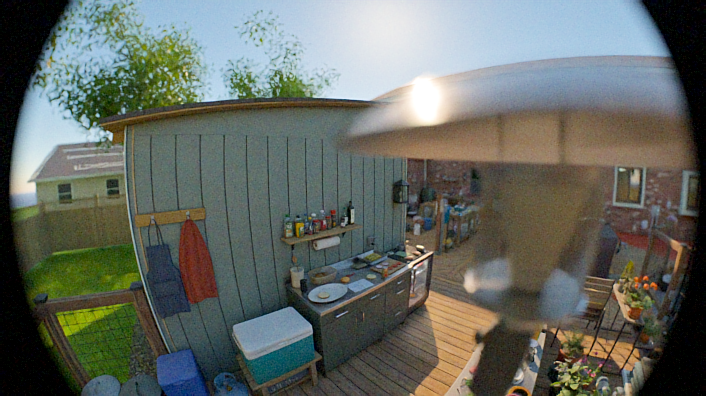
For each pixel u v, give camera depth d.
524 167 0.282
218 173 1.630
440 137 0.601
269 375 1.361
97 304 0.911
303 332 1.569
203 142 1.518
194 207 1.511
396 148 0.612
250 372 1.380
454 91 0.112
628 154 0.319
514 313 0.298
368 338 2.162
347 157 2.556
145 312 1.197
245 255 1.832
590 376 0.975
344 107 2.461
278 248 2.057
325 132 2.320
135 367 1.567
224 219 1.690
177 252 1.420
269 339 1.412
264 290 1.967
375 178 2.904
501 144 0.410
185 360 1.226
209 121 1.528
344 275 2.337
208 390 1.335
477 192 9.173
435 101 0.111
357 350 2.060
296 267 2.141
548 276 0.329
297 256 2.207
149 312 1.222
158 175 1.295
